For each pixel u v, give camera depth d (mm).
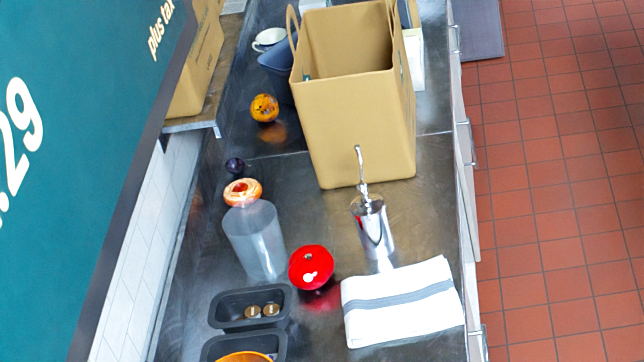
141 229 1788
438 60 2651
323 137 2120
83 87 531
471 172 3391
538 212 3480
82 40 536
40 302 441
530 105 4024
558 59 4307
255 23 2809
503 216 3467
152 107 648
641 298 3126
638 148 3769
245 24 2338
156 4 677
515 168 3688
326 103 2067
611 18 4589
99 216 532
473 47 4253
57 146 487
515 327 3037
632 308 3092
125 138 589
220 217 2137
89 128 533
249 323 1787
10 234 421
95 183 532
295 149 2339
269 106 2401
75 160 508
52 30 495
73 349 471
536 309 3098
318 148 2133
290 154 2323
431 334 1847
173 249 1954
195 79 1998
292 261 1931
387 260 2016
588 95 4071
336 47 2359
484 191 3582
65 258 478
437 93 2519
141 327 1710
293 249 2048
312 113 2075
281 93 2480
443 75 2588
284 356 1721
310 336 1845
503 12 4668
